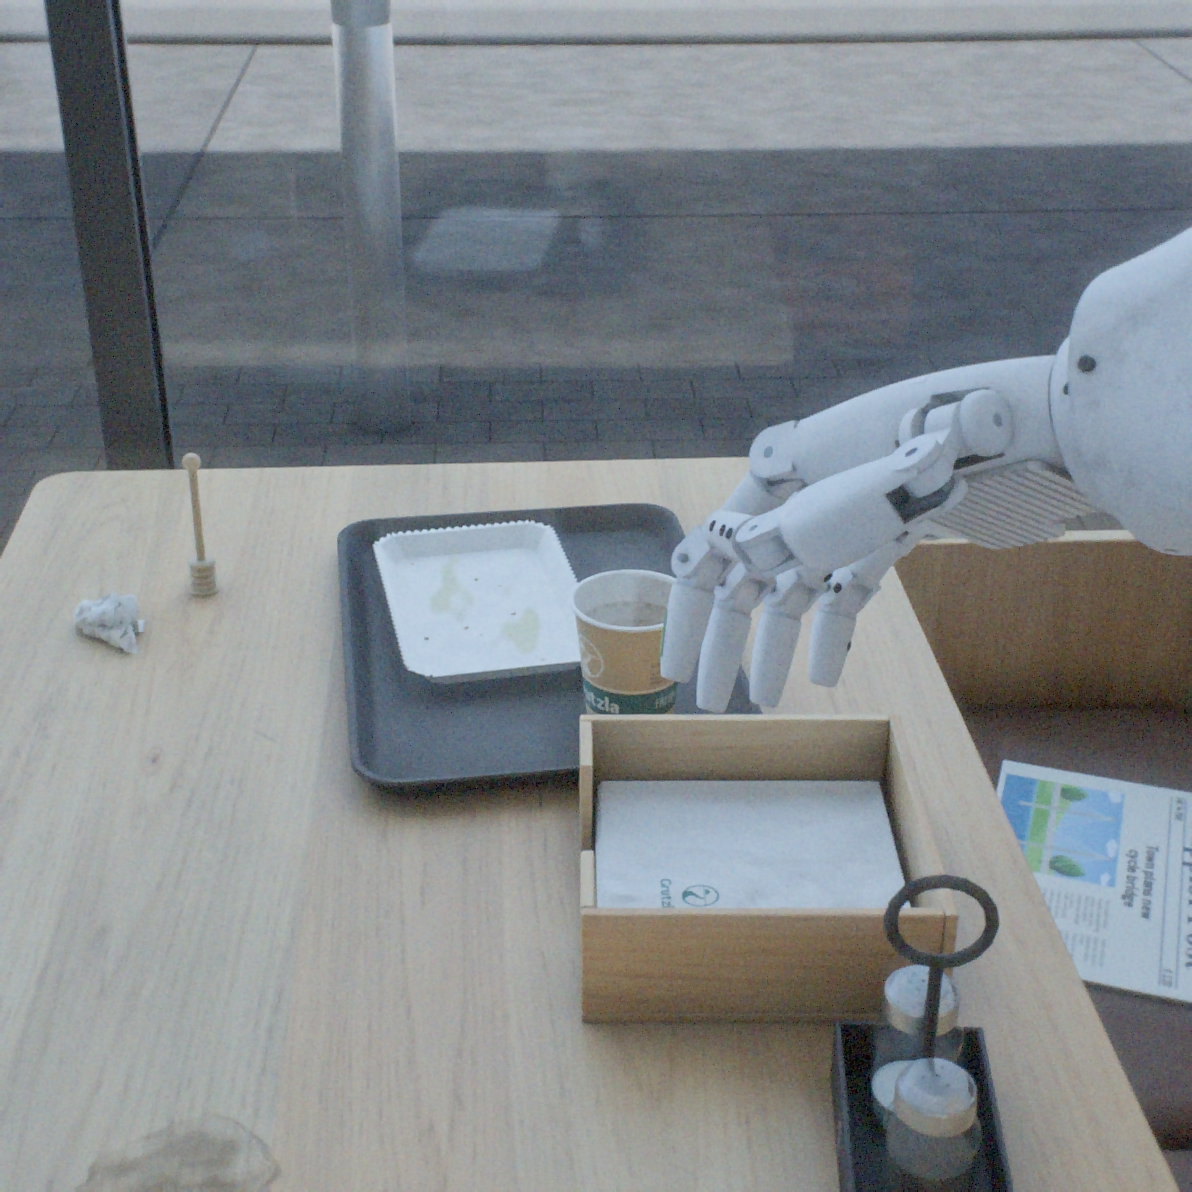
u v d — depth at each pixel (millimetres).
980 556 1743
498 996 994
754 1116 918
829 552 506
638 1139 904
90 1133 909
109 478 1568
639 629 1151
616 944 952
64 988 1001
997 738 1747
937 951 956
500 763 1183
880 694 1267
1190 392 465
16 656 1308
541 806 1148
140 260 1632
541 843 1114
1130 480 479
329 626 1346
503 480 1569
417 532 1437
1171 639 1794
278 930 1043
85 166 1590
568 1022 977
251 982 1004
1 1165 892
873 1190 872
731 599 598
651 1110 921
